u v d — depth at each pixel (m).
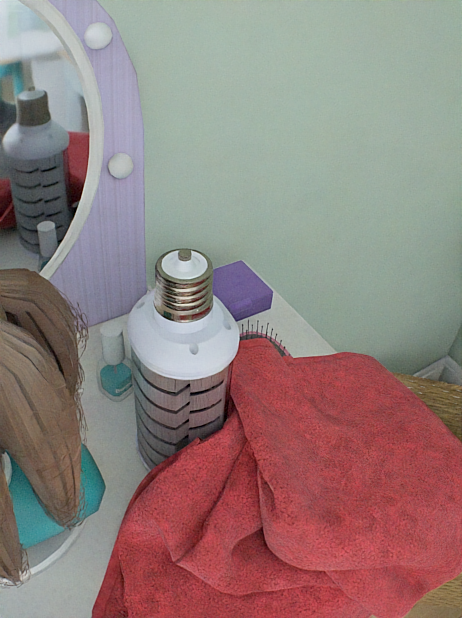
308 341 0.576
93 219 0.487
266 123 0.585
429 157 0.787
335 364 0.523
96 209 0.483
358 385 0.504
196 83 0.507
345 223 0.774
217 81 0.518
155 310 0.355
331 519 0.353
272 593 0.376
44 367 0.253
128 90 0.426
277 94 0.567
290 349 0.566
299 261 0.770
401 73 0.644
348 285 0.878
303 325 0.593
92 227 0.492
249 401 0.409
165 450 0.413
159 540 0.384
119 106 0.431
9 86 0.367
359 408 0.479
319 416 0.441
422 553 0.358
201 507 0.391
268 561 0.383
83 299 0.538
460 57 0.682
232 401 0.446
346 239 0.799
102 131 0.434
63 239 0.482
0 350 0.236
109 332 0.455
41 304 0.274
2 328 0.244
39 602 0.359
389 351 1.122
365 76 0.616
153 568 0.370
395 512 0.369
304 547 0.346
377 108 0.662
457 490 0.409
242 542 0.400
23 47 0.353
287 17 0.508
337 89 0.607
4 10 0.325
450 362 1.327
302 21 0.520
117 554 0.387
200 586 0.369
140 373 0.379
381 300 0.970
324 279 0.830
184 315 0.345
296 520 0.343
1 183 0.414
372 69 0.615
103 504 0.426
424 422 0.459
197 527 0.385
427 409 0.485
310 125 0.621
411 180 0.798
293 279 0.788
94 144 0.437
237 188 0.623
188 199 0.594
